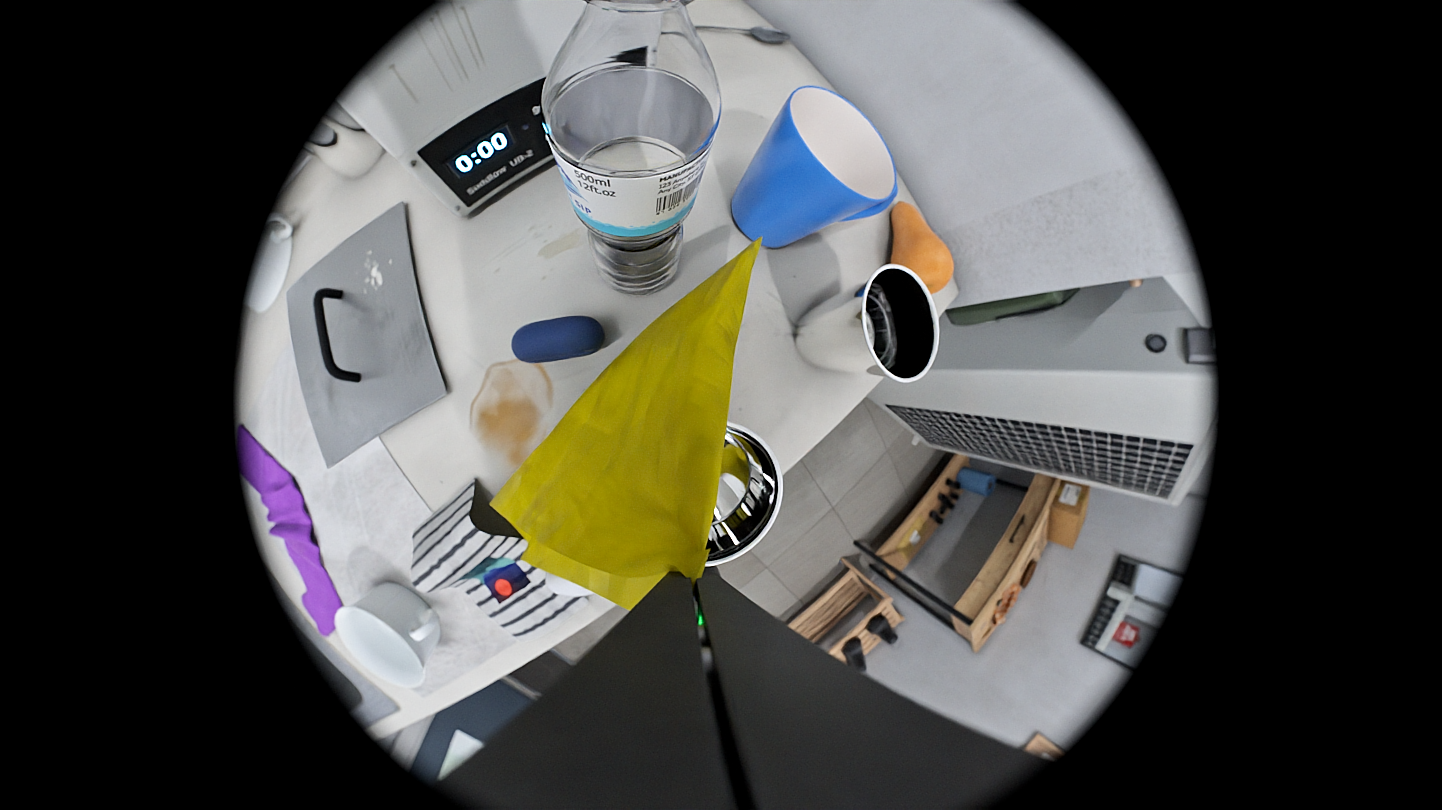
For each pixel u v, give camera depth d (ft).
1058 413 1.732
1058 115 0.328
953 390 2.673
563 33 0.256
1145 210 0.264
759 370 0.800
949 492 4.676
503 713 2.480
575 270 0.642
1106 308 1.116
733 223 0.749
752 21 0.695
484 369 0.591
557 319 0.517
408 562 0.519
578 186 0.260
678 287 0.721
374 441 0.486
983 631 2.373
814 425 0.865
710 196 0.724
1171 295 0.632
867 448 4.658
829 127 0.512
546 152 0.518
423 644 0.434
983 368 2.073
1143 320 0.835
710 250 0.737
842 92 0.822
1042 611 2.238
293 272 0.321
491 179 0.470
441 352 0.550
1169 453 0.889
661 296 0.710
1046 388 1.629
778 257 0.795
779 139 0.427
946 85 0.527
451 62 0.180
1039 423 2.095
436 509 0.558
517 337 0.491
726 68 0.693
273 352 0.313
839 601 4.324
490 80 0.258
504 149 0.422
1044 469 2.750
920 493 5.242
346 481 0.448
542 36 0.239
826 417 0.876
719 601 0.171
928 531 4.577
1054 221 0.550
